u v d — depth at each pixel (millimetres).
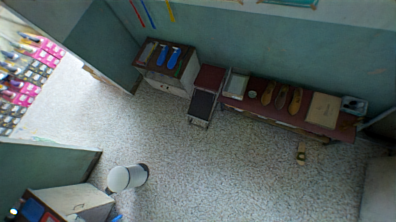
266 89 1558
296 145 1818
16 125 2783
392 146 1562
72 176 1959
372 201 1388
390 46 957
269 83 1619
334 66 1254
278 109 1533
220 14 1232
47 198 1469
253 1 1038
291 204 1653
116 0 1567
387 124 1400
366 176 1533
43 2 1225
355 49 1060
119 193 2045
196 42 1673
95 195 1861
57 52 3008
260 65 1602
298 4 942
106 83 2679
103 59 1833
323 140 1678
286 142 1848
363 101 1385
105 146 2302
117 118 2414
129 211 1950
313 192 1649
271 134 1908
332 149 1736
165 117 2259
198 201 1835
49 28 1307
